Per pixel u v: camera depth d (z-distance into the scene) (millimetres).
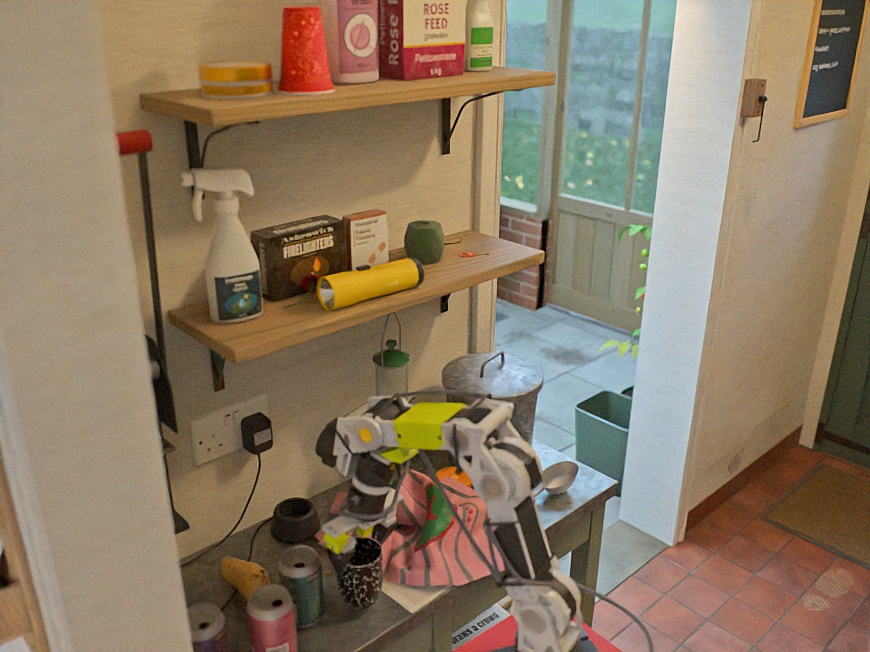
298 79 1084
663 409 2676
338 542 1146
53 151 661
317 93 1091
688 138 2349
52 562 769
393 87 1167
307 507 1454
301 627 1218
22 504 779
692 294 2479
